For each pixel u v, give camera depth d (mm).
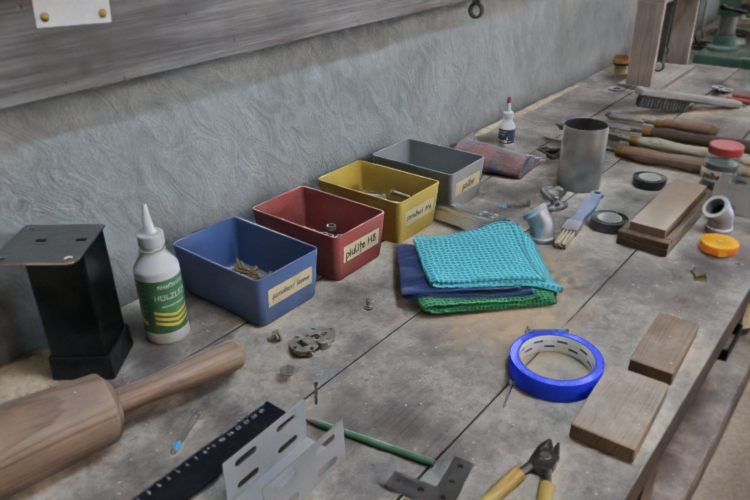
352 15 1006
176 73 832
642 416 640
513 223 980
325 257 894
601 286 889
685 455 1536
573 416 668
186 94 852
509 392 696
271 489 541
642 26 1657
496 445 635
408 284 855
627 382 684
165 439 650
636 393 669
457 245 926
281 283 806
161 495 578
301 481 573
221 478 605
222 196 946
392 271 928
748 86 1740
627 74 1723
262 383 721
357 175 1118
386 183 1094
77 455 600
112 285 739
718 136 1309
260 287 780
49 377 736
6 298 743
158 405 693
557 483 594
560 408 679
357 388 711
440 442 640
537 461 602
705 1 2560
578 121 1165
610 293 869
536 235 986
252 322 819
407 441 642
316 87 1032
